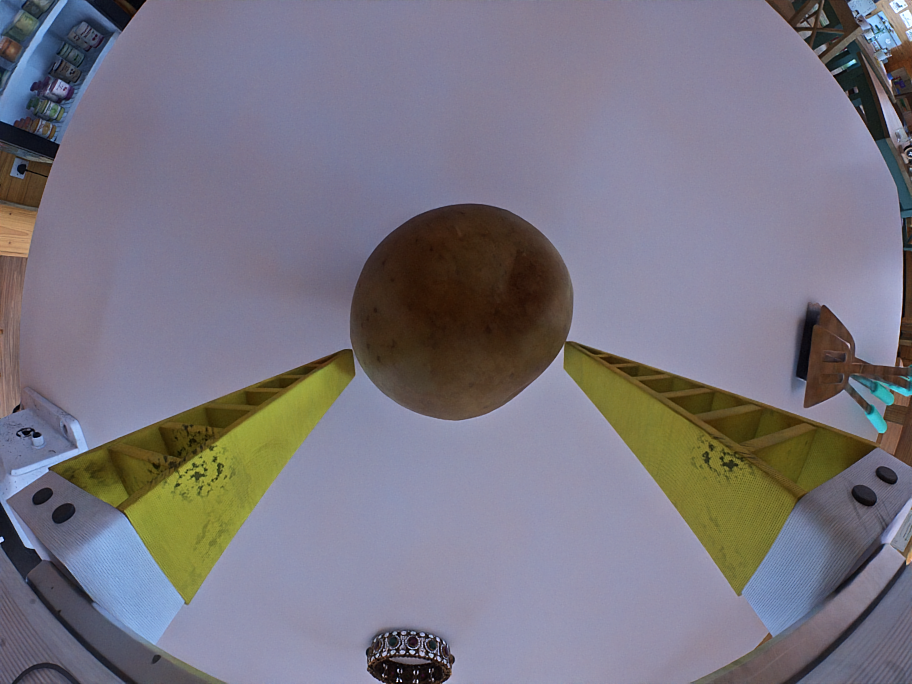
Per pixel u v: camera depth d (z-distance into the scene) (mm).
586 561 189
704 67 159
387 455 171
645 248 170
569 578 190
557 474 179
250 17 134
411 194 159
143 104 133
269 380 85
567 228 166
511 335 97
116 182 139
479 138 158
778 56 160
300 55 143
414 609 185
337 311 162
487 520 180
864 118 606
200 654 184
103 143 132
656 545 194
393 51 148
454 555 181
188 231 150
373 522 175
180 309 155
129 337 153
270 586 176
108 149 134
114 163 136
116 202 141
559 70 156
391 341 100
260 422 61
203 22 128
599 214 166
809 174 176
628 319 173
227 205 151
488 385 102
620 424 77
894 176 393
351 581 179
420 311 96
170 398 159
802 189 176
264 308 159
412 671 186
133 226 145
